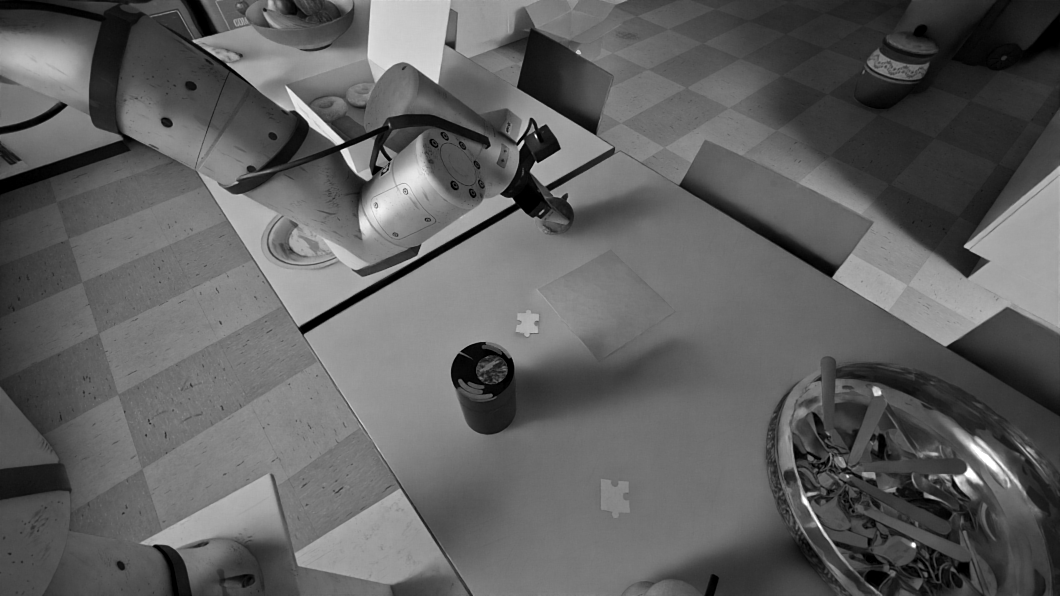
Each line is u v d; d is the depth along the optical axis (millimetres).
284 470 1236
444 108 504
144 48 358
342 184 489
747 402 605
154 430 1299
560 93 1190
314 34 1136
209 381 1399
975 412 546
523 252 773
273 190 445
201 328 1521
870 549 484
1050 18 2563
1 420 206
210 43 1258
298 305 693
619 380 622
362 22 1366
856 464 503
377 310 690
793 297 721
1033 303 1606
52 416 1320
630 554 490
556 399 603
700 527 508
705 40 3042
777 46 3002
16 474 203
